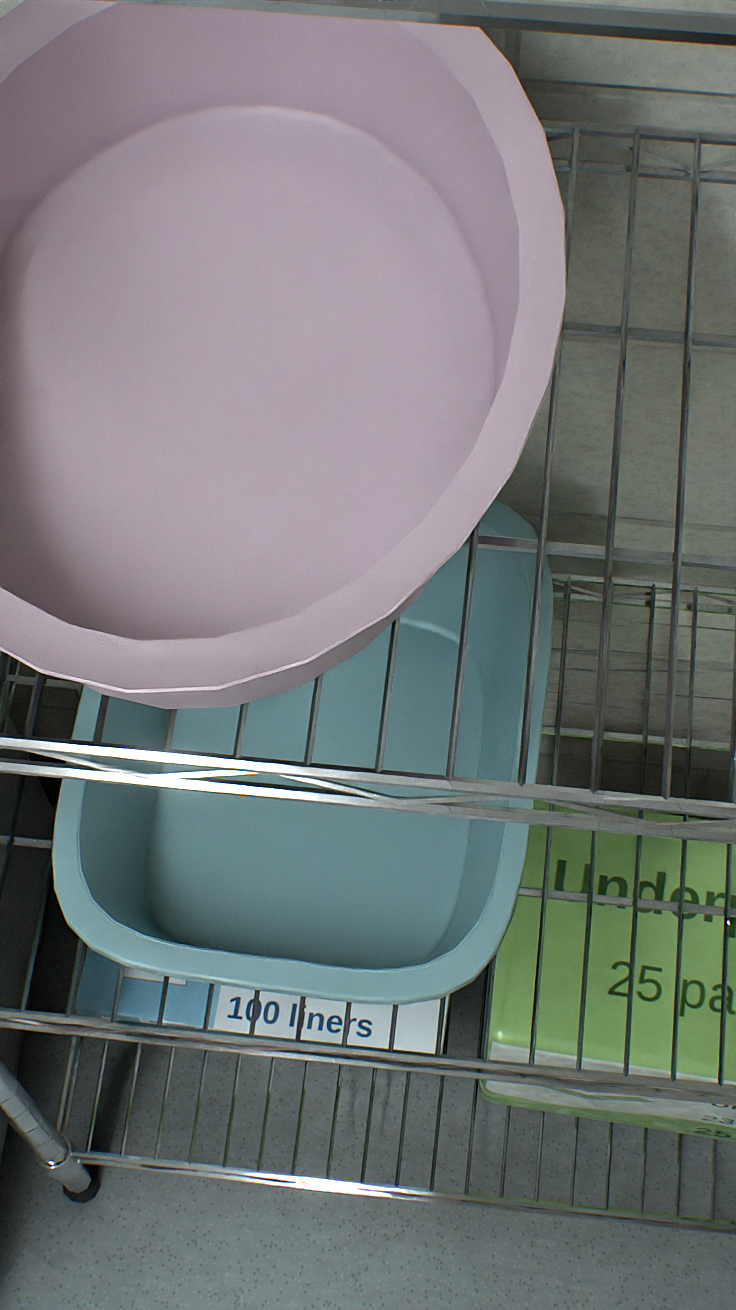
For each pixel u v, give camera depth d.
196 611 0.785
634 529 1.295
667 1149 1.707
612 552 0.799
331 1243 1.678
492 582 1.209
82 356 0.840
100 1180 1.705
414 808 0.781
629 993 1.167
